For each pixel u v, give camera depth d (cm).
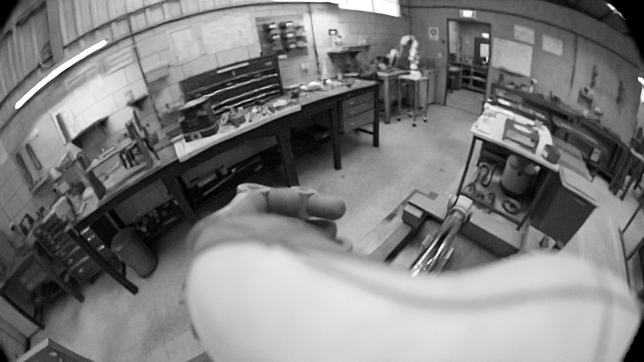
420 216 56.1
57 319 83.4
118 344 89.8
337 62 290.9
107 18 85.8
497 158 188.0
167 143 160.7
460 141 269.4
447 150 252.6
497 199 167.3
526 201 154.5
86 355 68.7
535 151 89.3
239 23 179.7
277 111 166.6
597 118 116.2
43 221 80.9
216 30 168.9
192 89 155.7
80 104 106.5
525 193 163.3
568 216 76.5
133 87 142.0
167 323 113.7
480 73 511.1
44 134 82.3
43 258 81.9
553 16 106.1
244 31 188.4
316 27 240.0
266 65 190.3
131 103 136.1
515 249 42.7
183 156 127.2
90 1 59.6
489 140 114.2
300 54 247.2
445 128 309.7
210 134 144.2
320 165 259.7
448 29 297.5
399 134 304.8
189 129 140.3
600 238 77.8
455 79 521.1
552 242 34.8
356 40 292.0
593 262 68.8
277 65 197.8
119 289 134.7
